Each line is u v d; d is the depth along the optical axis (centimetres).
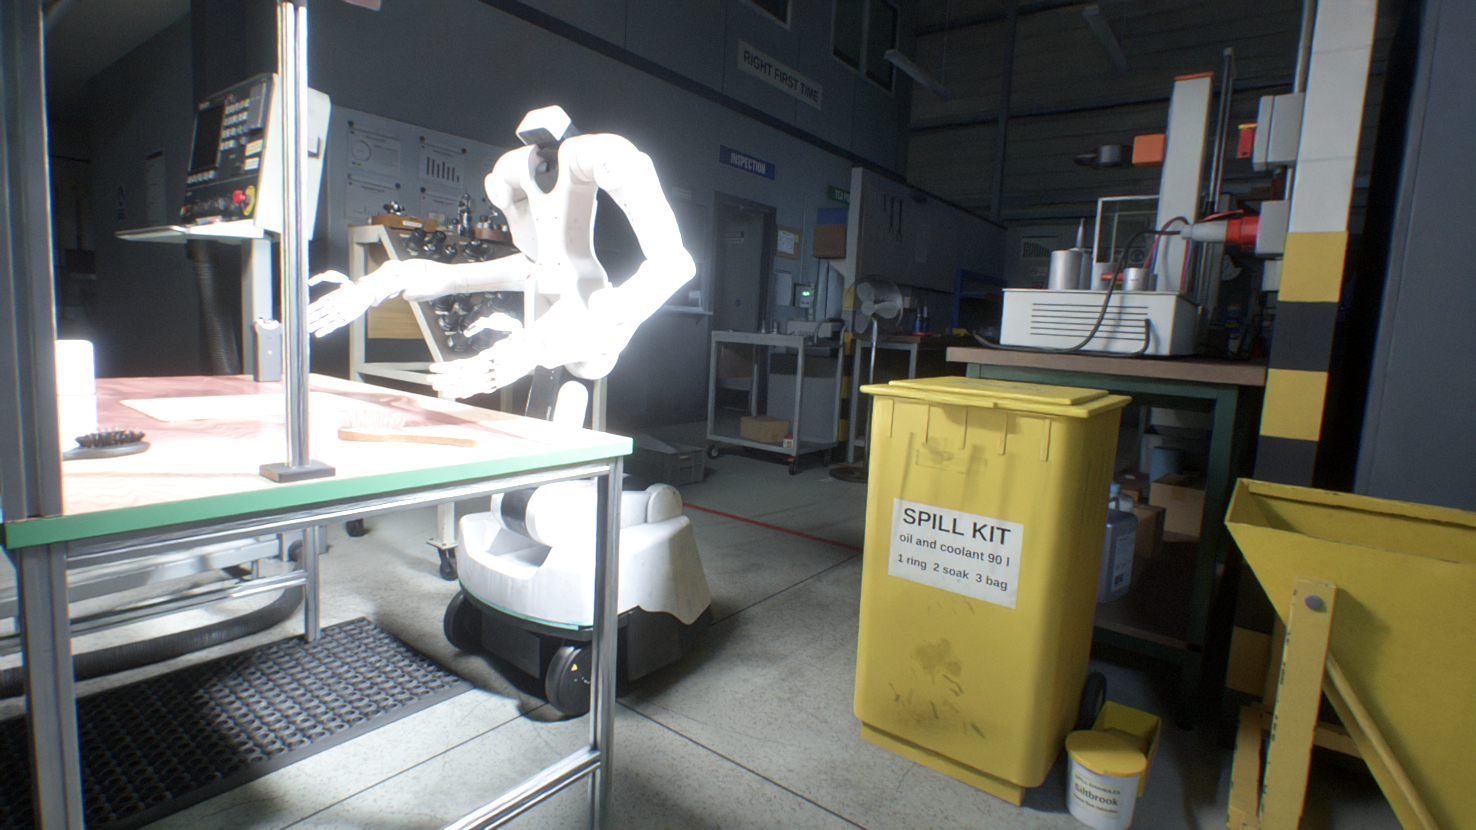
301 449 80.0
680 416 640.3
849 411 501.2
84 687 167.8
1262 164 167.6
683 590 193.2
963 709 148.3
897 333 480.7
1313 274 153.7
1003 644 142.4
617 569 118.2
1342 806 149.0
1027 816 141.2
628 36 545.4
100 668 172.1
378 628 204.6
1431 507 136.7
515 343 116.0
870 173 488.2
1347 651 107.7
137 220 526.1
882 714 159.9
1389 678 104.9
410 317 292.0
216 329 236.9
